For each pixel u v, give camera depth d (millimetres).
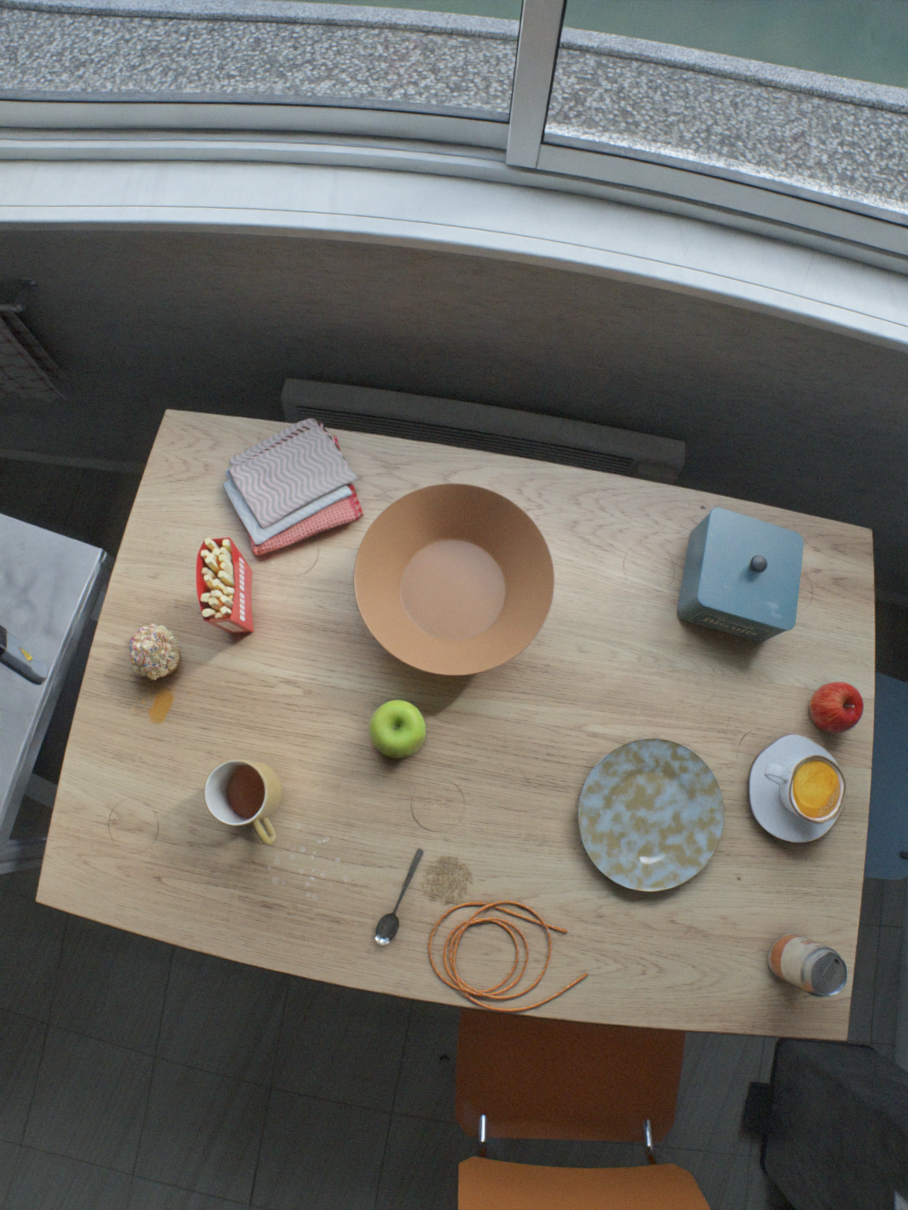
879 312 777
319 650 937
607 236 798
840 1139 1119
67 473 1824
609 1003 806
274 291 985
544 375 1093
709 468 1275
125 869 851
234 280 968
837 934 824
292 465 981
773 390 989
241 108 787
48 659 942
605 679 927
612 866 842
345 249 873
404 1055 1420
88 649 1429
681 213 809
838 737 902
